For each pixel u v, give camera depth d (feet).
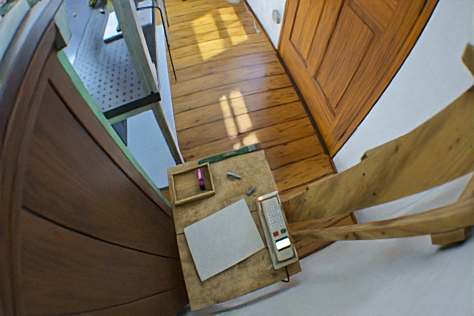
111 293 0.734
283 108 5.274
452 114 0.435
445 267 0.428
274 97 5.416
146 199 1.644
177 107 5.181
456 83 1.379
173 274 1.849
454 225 0.467
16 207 0.323
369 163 0.939
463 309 0.186
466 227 0.421
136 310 0.889
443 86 1.600
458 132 0.419
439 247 0.605
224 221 1.916
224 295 1.663
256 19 7.001
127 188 1.277
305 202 1.774
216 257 1.777
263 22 6.628
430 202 1.596
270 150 4.752
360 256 1.527
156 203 1.894
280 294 1.602
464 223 0.413
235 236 1.861
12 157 0.311
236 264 1.781
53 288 0.403
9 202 0.280
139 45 1.353
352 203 1.128
